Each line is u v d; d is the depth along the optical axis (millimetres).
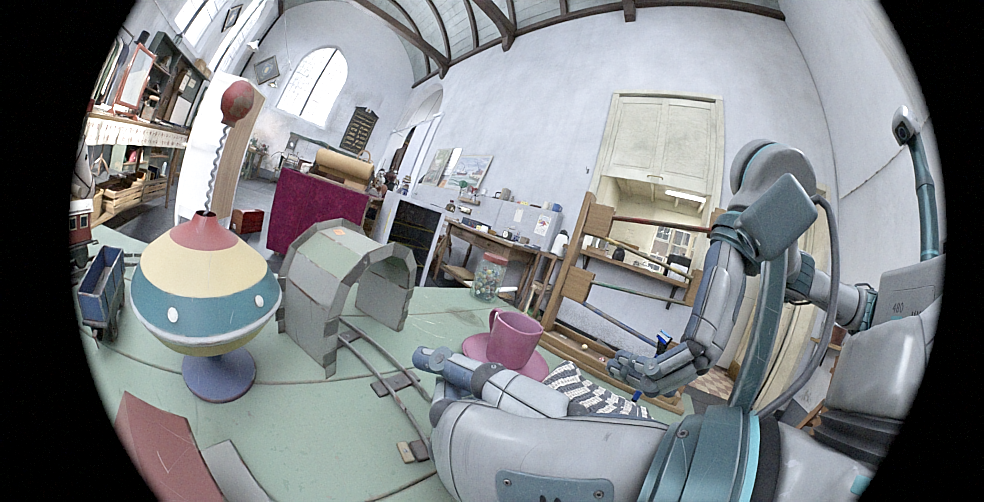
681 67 1663
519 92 3180
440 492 99
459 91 4462
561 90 2666
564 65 2722
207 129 523
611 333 1773
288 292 180
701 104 1502
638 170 1867
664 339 292
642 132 1886
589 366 378
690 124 1577
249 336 81
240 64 2094
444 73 5277
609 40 2304
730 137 1338
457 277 2264
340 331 249
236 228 1121
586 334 1899
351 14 4115
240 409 61
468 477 52
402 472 106
